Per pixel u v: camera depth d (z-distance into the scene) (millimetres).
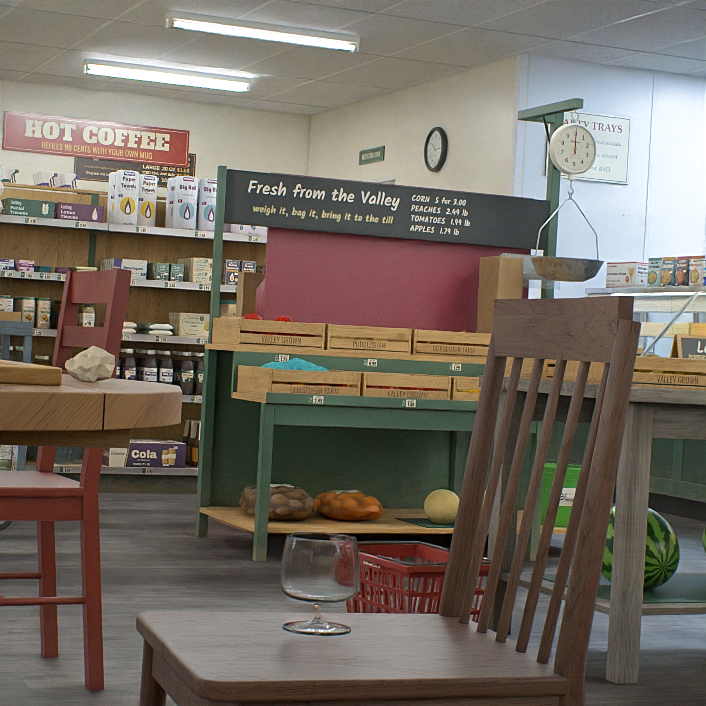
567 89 10429
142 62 11473
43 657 3984
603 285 10576
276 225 6665
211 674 1696
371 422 6089
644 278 10072
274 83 12084
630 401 3985
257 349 6285
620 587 4048
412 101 11775
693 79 10808
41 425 1438
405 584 5550
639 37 9612
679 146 10778
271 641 1901
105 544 6160
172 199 8503
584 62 10474
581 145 6706
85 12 9781
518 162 10289
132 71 11573
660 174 10726
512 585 1978
